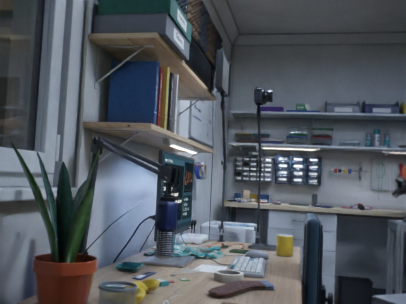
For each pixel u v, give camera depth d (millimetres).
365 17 4159
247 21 4418
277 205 4122
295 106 4727
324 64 4696
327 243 4033
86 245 1689
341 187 4583
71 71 1529
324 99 4673
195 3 3091
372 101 4577
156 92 1707
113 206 1923
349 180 4572
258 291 1495
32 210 1336
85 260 1185
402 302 1512
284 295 1459
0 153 1188
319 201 4617
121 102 1718
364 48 4626
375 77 4586
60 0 1449
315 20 4299
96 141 1509
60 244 1118
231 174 4815
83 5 1594
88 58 1647
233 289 1428
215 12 3947
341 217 4565
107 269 1723
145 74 1706
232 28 4554
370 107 4319
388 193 4490
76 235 1096
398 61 4552
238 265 1832
